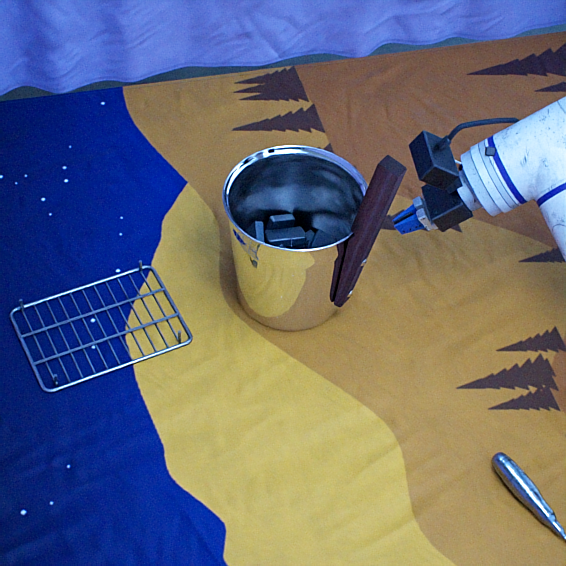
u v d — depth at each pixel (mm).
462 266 1833
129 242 1836
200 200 1901
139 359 1686
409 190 1935
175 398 1652
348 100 2072
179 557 1497
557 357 1727
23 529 1513
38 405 1635
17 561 1485
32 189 1901
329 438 1620
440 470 1595
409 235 1871
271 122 2027
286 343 1722
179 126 2011
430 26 2153
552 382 1697
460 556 1515
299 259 1601
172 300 1759
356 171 1677
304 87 2090
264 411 1644
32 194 1894
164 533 1518
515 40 2199
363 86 2098
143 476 1570
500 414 1658
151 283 1785
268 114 2040
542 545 1530
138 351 1702
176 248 1832
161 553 1499
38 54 2001
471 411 1659
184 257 1821
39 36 1971
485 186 1597
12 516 1525
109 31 2001
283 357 1706
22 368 1674
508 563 1511
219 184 1926
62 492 1550
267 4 2031
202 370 1685
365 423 1638
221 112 2038
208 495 1555
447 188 1626
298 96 2074
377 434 1628
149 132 1998
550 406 1670
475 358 1719
